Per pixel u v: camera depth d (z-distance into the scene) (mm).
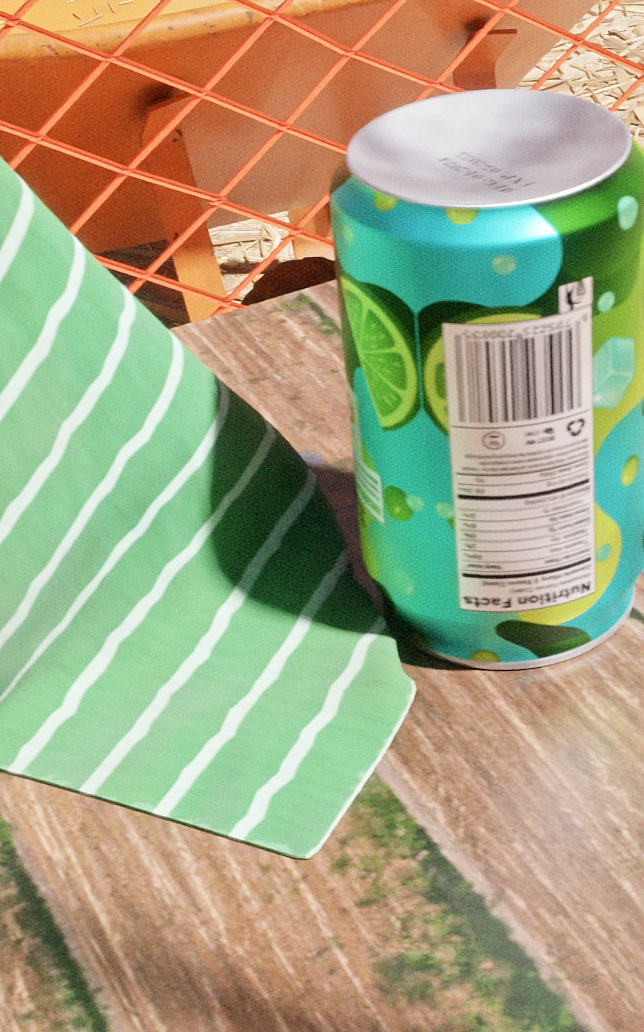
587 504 427
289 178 1407
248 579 476
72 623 448
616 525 436
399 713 439
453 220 390
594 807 414
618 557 441
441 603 441
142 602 462
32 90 1119
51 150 1228
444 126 430
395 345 410
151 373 438
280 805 420
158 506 453
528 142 424
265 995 379
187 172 1198
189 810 421
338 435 540
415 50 1215
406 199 394
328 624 465
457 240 390
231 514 472
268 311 600
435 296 397
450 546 431
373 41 1174
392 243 396
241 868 408
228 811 420
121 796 427
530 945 384
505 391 407
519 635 443
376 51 1195
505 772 425
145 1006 380
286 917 395
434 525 430
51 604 436
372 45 1181
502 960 382
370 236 400
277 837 412
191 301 1211
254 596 474
